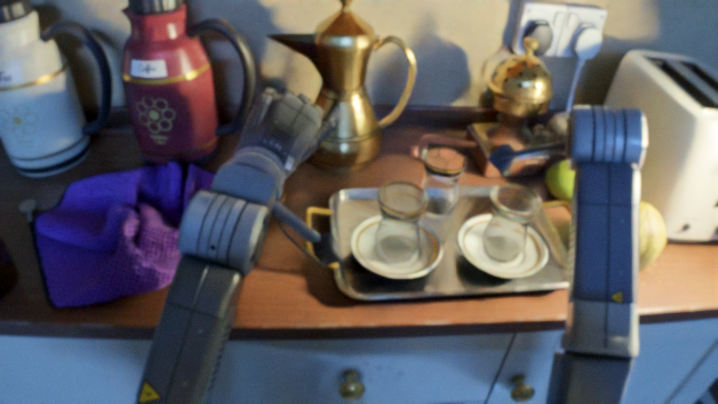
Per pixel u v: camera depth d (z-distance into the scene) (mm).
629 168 424
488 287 574
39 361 584
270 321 527
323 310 542
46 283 543
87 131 737
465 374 630
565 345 411
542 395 698
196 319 402
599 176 426
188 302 404
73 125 714
